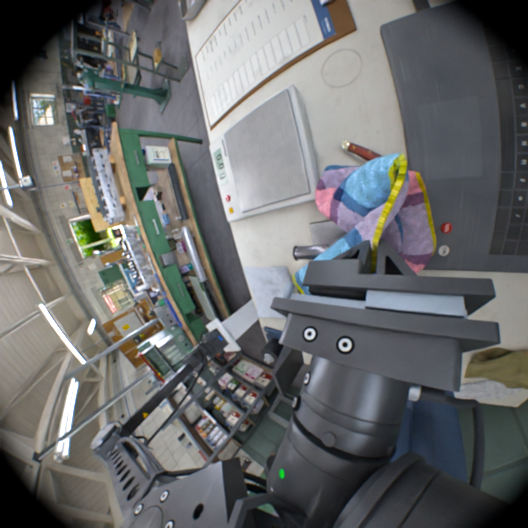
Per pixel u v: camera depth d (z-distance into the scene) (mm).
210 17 129
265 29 120
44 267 2540
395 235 168
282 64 146
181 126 1379
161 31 780
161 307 1415
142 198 1182
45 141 1941
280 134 177
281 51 134
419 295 50
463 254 134
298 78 152
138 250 1091
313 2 76
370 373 52
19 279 1654
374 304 60
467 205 113
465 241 128
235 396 2143
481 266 124
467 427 245
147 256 1068
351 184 129
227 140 223
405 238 173
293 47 125
